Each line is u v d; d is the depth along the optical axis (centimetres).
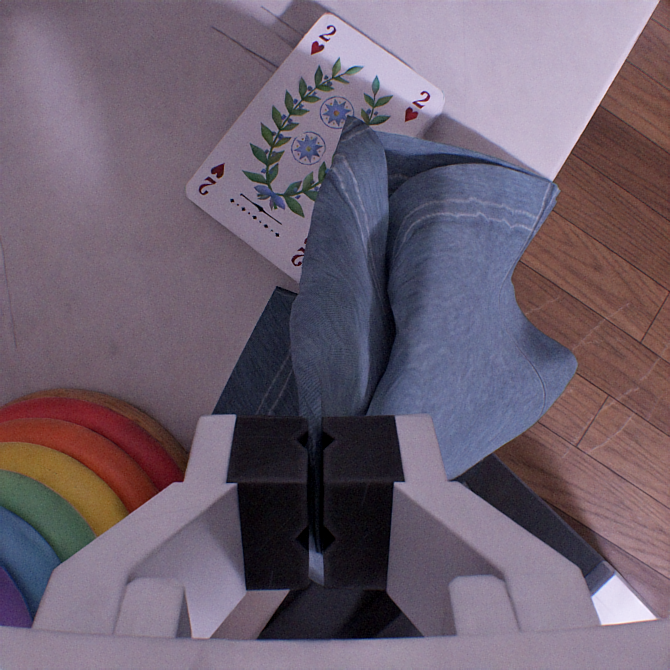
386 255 19.3
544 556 7.3
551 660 5.2
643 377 97.4
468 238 19.9
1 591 17.4
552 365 31.9
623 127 97.1
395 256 17.2
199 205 27.4
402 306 14.4
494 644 5.4
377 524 8.9
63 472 22.7
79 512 22.4
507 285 33.7
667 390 97.3
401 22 28.7
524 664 5.2
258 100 27.3
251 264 29.1
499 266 27.1
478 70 28.6
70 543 20.6
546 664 5.1
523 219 27.8
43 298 29.5
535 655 5.3
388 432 9.5
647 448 97.5
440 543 8.0
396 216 19.3
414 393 12.7
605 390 97.7
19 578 18.6
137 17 29.2
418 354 13.4
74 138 29.3
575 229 97.6
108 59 29.2
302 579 9.3
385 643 5.5
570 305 97.8
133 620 6.4
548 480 98.1
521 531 7.7
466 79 28.7
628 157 97.2
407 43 28.7
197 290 29.2
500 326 28.0
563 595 6.8
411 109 27.1
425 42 28.7
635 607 27.4
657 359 97.3
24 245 29.5
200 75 29.1
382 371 13.5
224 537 8.5
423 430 9.6
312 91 27.2
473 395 19.7
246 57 29.0
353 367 11.7
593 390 97.8
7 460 22.5
